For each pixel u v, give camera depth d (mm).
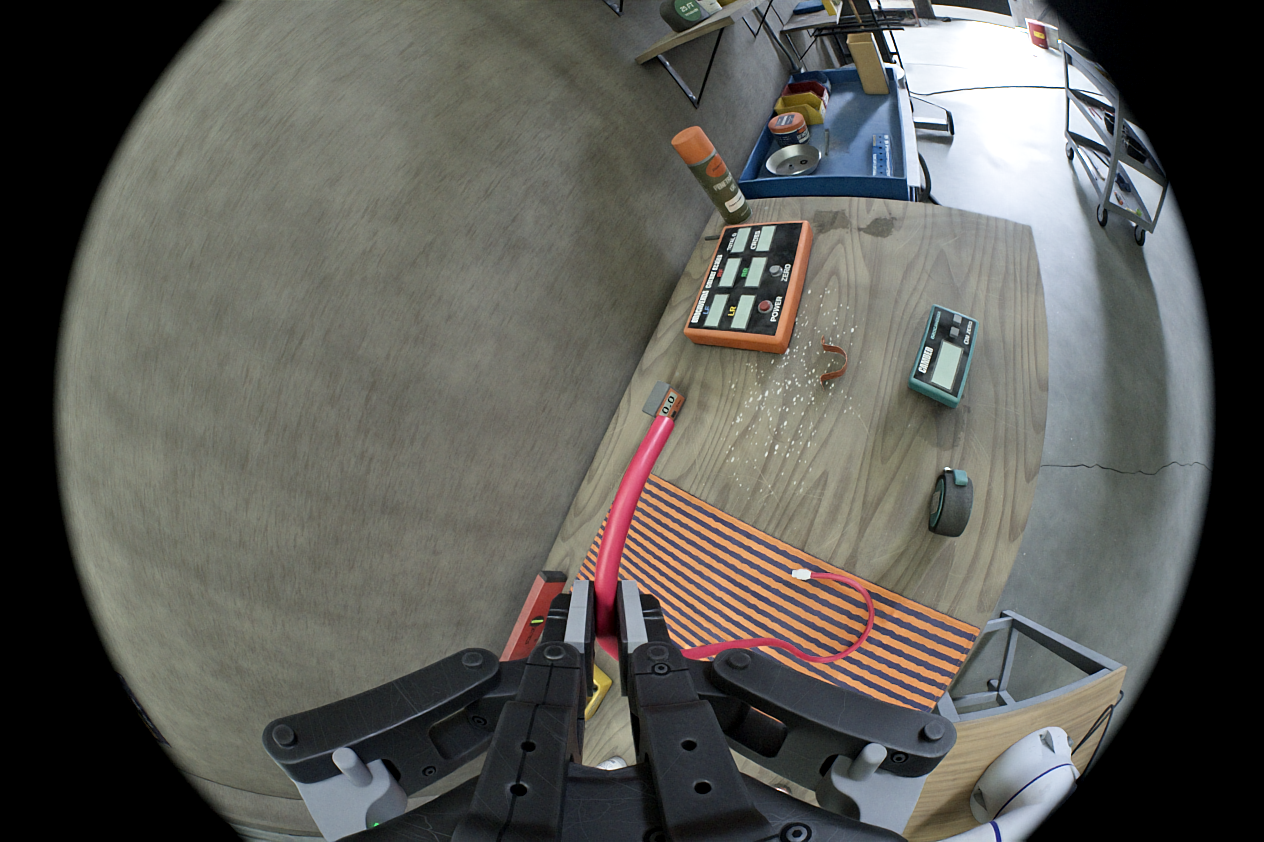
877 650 259
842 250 462
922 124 1053
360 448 364
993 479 237
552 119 399
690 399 563
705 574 438
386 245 320
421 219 339
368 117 224
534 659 60
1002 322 262
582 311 563
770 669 56
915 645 231
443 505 476
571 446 630
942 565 251
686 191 640
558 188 456
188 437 156
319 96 156
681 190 630
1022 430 221
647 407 538
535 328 512
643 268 626
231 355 200
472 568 539
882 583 292
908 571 277
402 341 375
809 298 480
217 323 174
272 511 270
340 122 200
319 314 284
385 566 416
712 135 639
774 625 352
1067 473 462
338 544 353
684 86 529
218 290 163
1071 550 363
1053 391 564
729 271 540
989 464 246
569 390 592
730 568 420
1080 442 435
